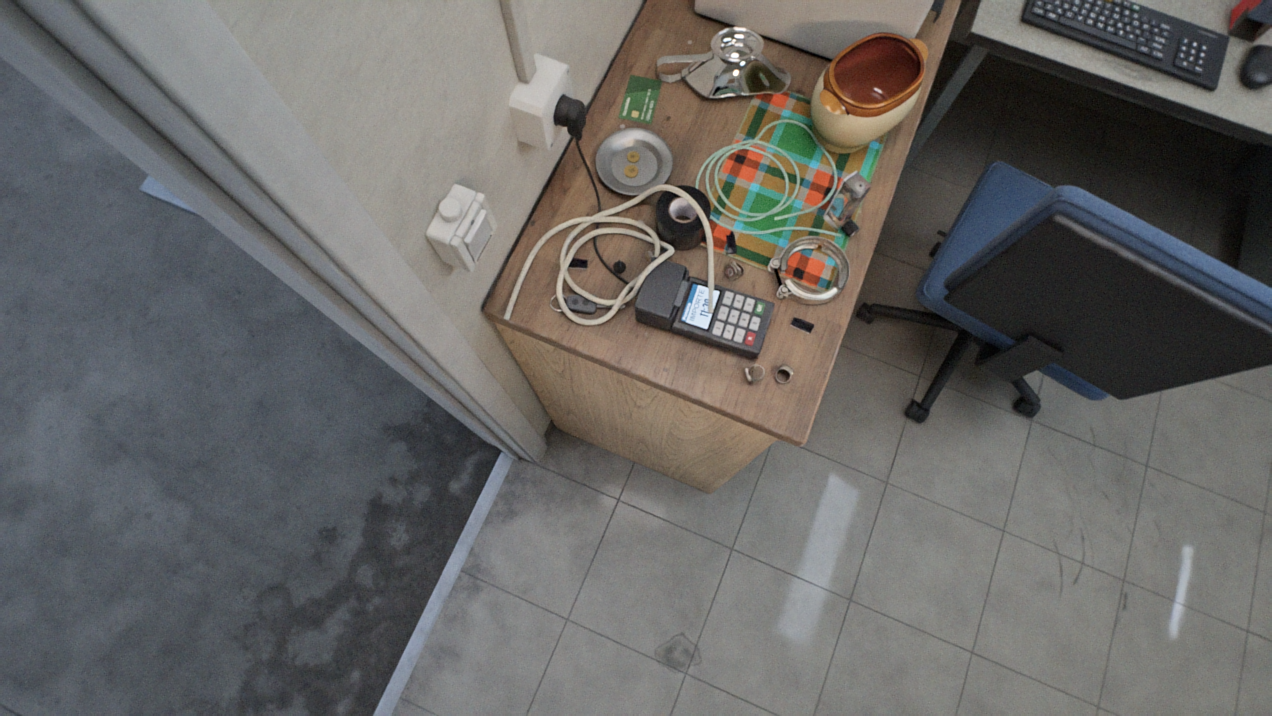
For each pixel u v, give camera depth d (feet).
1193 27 4.303
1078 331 3.826
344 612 5.532
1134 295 3.286
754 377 3.022
